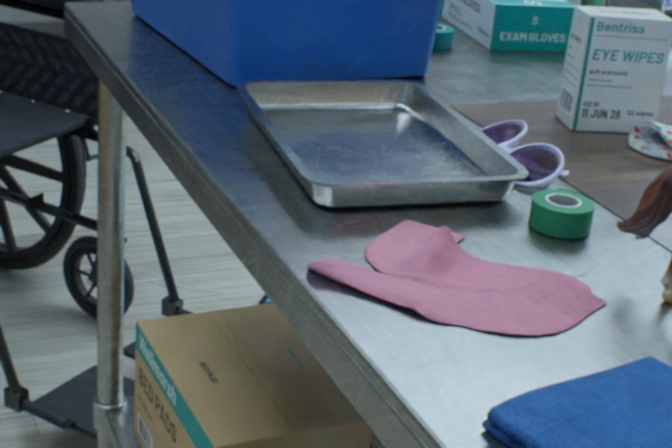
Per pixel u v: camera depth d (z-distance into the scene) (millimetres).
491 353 781
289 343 1660
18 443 2141
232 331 1678
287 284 881
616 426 667
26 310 2620
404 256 908
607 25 1207
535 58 1536
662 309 865
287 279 885
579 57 1227
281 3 1260
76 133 2413
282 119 1200
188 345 1629
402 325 807
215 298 2760
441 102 1205
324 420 1483
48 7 2395
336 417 1492
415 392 726
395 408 728
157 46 1427
